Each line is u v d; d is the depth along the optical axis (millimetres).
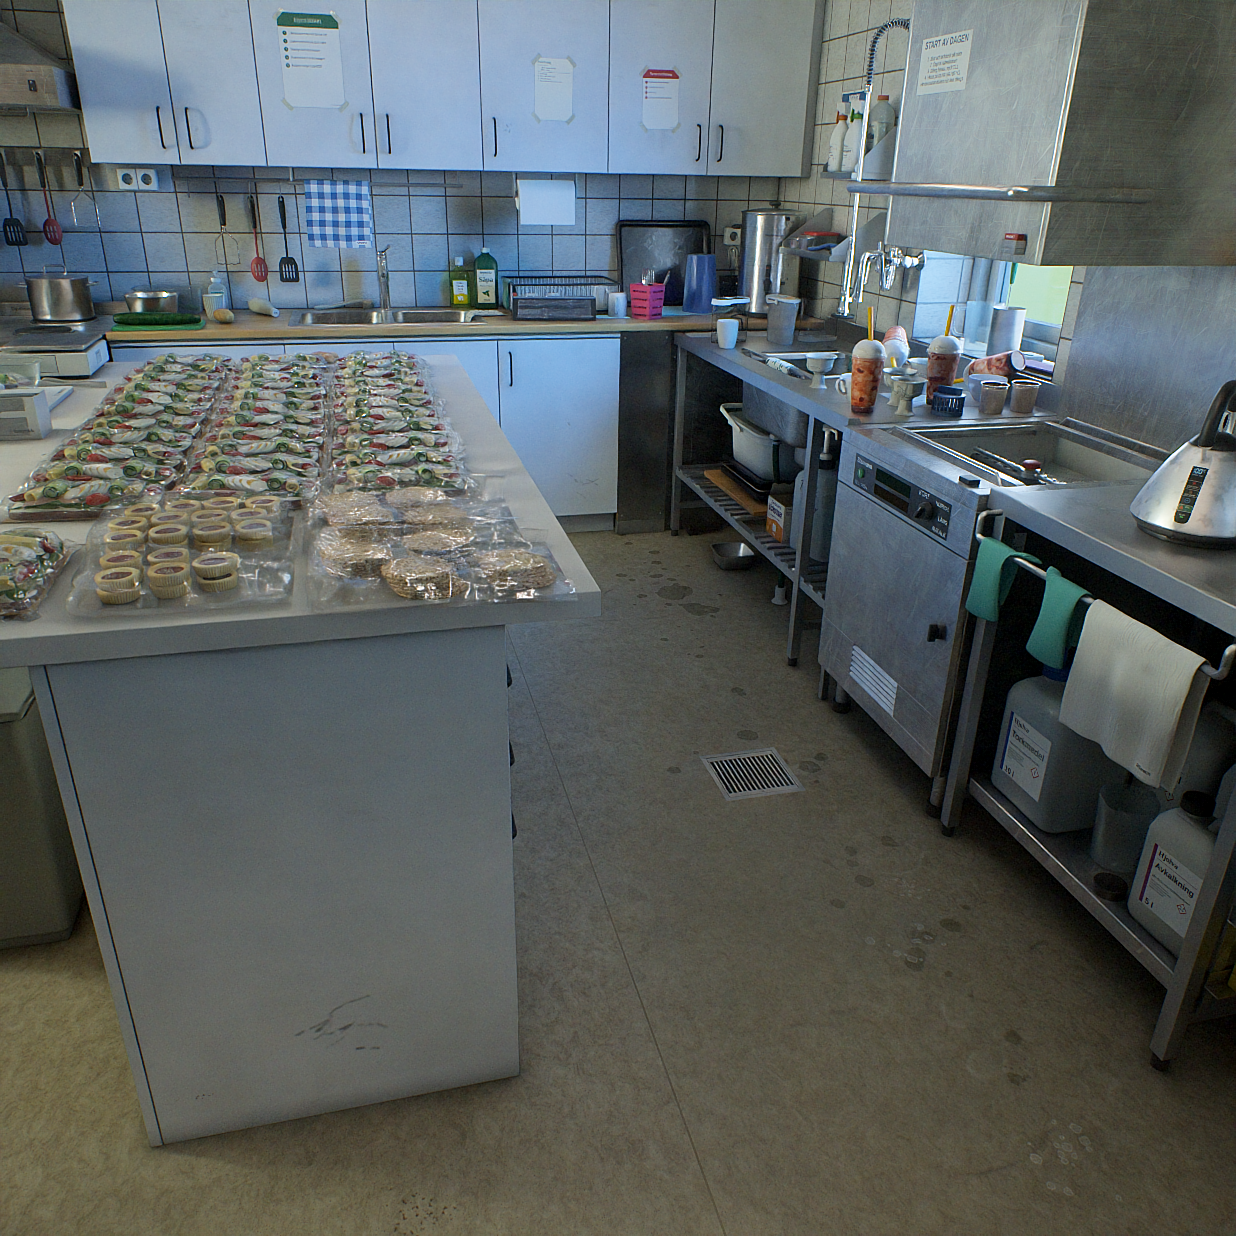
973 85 2063
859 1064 1779
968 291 3540
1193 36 1807
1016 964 2014
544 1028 1840
